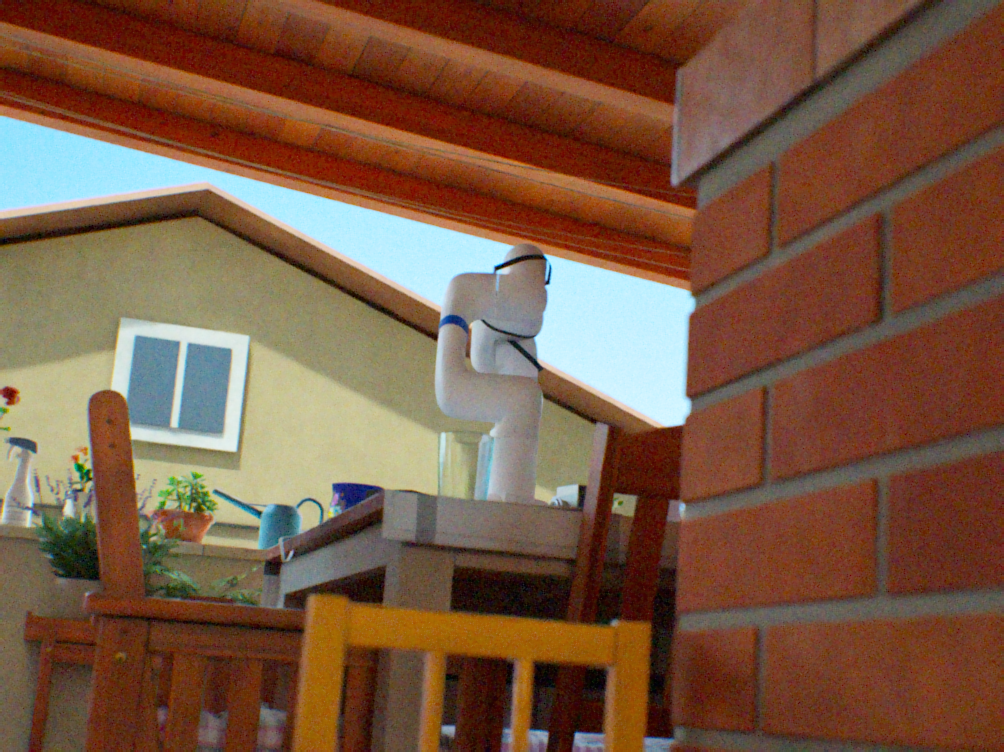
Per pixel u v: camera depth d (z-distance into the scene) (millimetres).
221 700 2329
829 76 872
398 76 4106
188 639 1796
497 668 1885
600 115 4153
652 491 1773
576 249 4969
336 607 904
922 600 715
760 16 964
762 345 910
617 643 958
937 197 743
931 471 717
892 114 796
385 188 4794
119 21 3974
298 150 4724
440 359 2364
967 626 673
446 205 4850
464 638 928
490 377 2343
